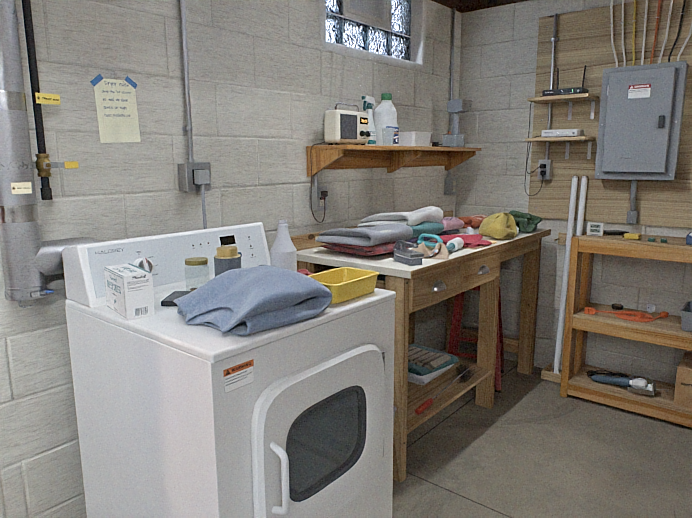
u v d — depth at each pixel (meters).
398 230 2.294
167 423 1.282
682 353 2.870
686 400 2.618
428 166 3.284
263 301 1.237
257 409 1.221
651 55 2.723
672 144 2.661
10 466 1.631
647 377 2.998
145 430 1.359
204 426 1.179
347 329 1.477
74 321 1.541
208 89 2.015
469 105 3.128
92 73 1.684
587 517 1.984
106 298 1.469
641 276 2.944
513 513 2.009
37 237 1.514
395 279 2.070
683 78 2.593
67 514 1.782
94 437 1.568
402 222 2.497
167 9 1.852
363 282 1.564
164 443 1.305
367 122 2.532
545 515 1.997
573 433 2.585
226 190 2.133
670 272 2.852
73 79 1.642
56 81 1.605
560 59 3.033
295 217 2.449
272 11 2.209
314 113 2.467
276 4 2.221
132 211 1.838
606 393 2.826
